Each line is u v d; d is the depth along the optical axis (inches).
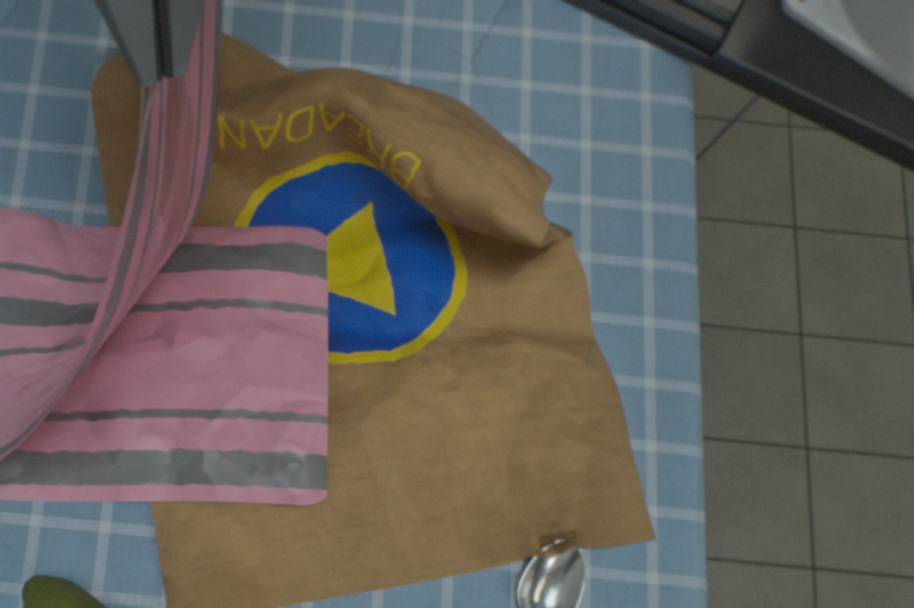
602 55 16.85
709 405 52.29
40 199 15.81
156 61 7.91
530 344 15.08
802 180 55.76
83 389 14.86
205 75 11.74
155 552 14.52
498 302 15.44
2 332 14.07
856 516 51.13
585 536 14.37
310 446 14.46
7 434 12.62
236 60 15.30
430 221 15.87
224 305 14.80
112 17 7.34
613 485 14.56
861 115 15.54
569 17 17.01
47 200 15.81
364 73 14.29
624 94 16.68
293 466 14.36
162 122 10.08
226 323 14.76
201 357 14.71
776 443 51.94
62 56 16.45
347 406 14.71
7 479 14.54
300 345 14.78
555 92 16.64
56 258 14.82
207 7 11.18
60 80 16.34
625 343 15.59
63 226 15.22
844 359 53.22
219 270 14.95
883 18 15.06
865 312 53.93
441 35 16.83
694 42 16.54
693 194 16.38
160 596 14.36
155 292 15.10
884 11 14.98
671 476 15.09
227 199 15.60
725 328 53.44
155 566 14.47
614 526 14.38
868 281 54.39
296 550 14.47
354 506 14.66
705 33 16.13
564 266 15.59
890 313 53.98
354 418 14.70
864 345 53.46
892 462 51.91
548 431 14.72
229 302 14.80
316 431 14.53
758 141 56.25
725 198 55.30
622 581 14.67
